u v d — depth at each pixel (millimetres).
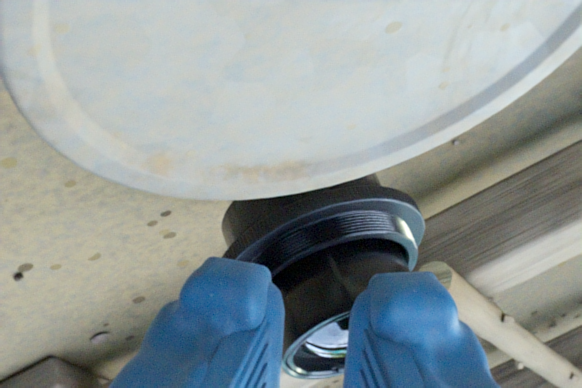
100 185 265
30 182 255
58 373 326
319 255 231
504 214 301
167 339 199
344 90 171
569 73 297
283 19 152
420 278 205
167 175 171
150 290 318
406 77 174
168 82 155
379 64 168
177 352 197
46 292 299
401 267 237
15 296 295
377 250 234
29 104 146
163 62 151
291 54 159
